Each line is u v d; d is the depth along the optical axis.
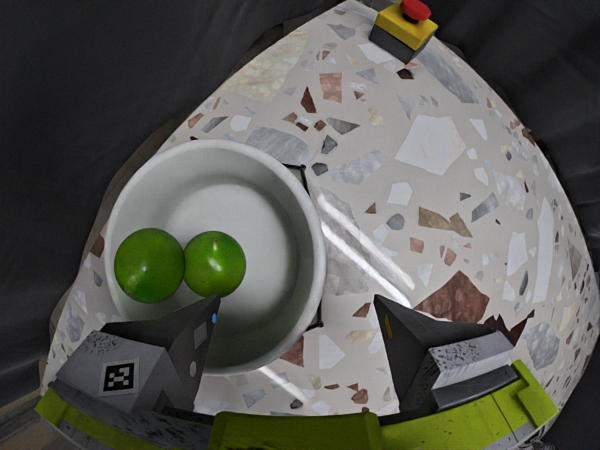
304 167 0.233
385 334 0.106
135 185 0.143
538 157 0.253
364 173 0.242
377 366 0.228
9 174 0.091
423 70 0.255
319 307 0.206
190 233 0.208
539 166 0.252
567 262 0.243
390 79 0.251
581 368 0.227
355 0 0.262
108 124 0.175
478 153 0.248
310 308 0.137
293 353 0.228
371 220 0.239
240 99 0.245
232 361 0.141
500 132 0.252
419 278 0.236
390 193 0.241
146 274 0.124
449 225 0.240
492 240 0.241
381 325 0.113
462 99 0.253
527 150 0.252
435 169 0.244
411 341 0.078
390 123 0.247
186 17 0.133
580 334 0.234
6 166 0.085
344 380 0.227
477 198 0.244
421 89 0.252
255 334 0.166
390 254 0.237
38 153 0.116
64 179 0.162
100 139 0.179
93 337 0.062
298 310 0.146
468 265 0.238
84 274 0.227
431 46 0.259
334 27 0.256
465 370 0.056
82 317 0.223
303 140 0.243
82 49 0.091
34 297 0.163
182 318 0.091
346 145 0.243
